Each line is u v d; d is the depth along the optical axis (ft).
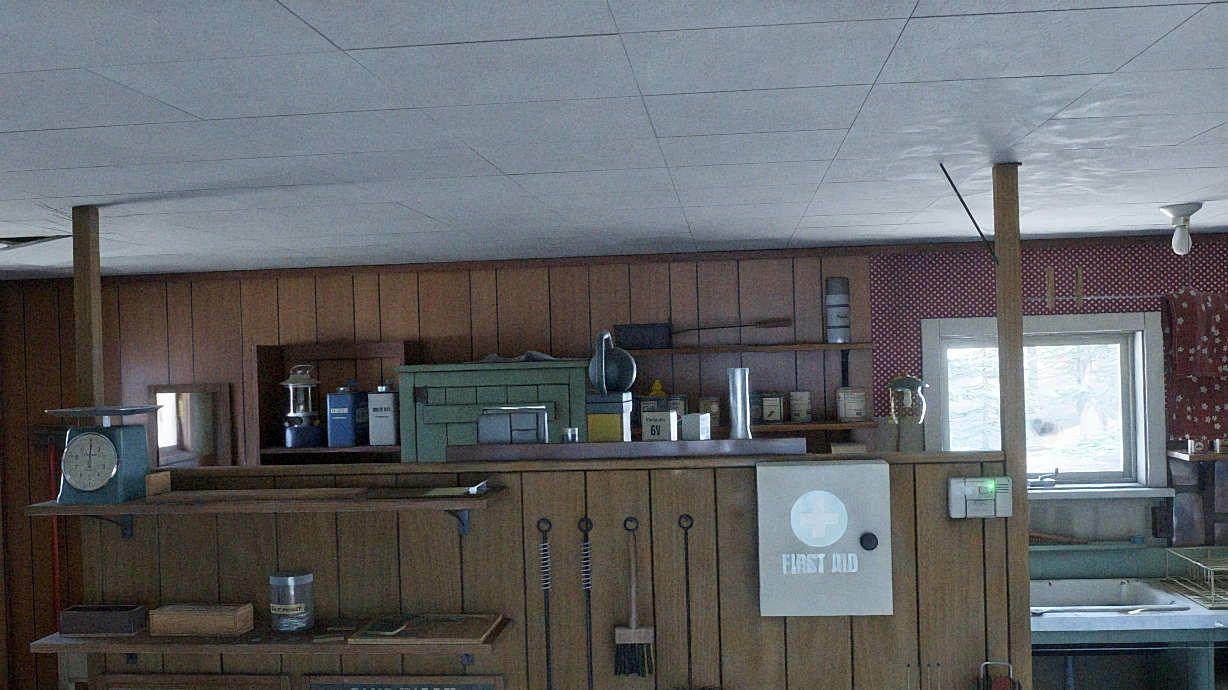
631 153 6.852
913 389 13.122
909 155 7.215
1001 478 7.538
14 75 4.534
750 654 7.800
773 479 7.483
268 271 14.551
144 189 7.624
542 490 7.939
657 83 5.065
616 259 14.105
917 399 13.786
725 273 14.012
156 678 8.171
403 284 14.415
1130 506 13.540
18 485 14.947
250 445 14.624
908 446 13.799
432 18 3.981
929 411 13.724
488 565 7.980
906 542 7.694
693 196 8.885
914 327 13.787
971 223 11.569
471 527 7.991
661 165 7.336
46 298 14.898
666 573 7.855
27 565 14.938
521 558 7.957
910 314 13.791
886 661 7.709
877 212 10.343
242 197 8.154
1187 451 13.194
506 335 14.286
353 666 8.078
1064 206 10.283
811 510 7.458
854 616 7.730
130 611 7.700
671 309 14.079
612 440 8.136
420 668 8.031
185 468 8.205
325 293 14.517
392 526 8.046
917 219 11.042
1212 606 11.759
